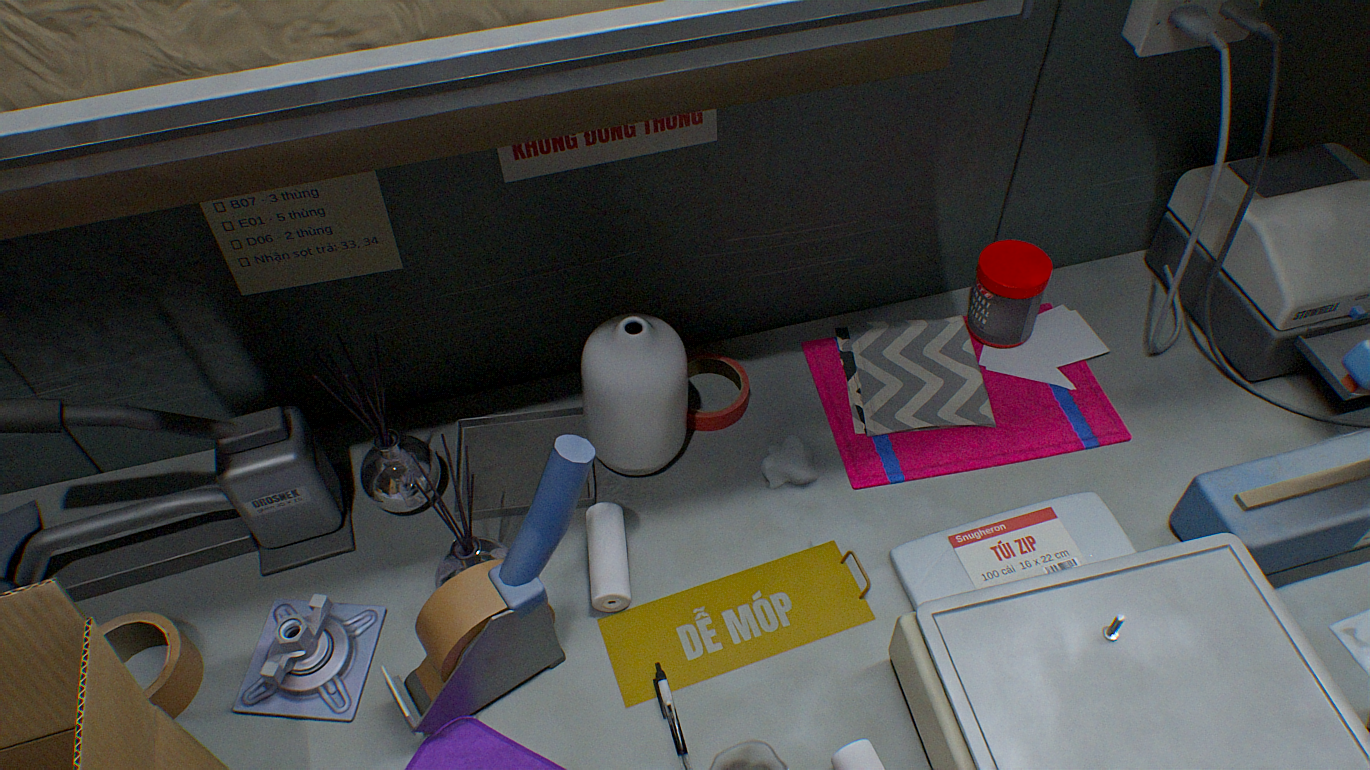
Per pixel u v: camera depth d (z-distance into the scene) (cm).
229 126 51.7
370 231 89.5
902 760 81.6
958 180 104.2
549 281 100.0
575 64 54.3
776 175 97.2
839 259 108.5
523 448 102.4
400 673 87.8
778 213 101.1
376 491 94.4
